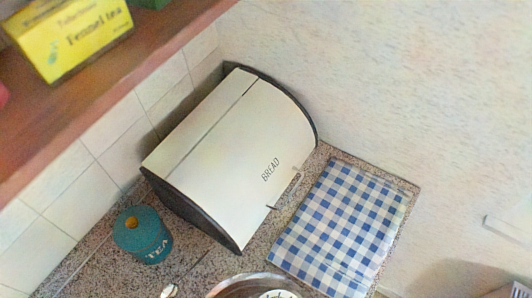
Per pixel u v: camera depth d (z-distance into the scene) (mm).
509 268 833
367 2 555
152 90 743
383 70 639
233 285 710
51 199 626
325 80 752
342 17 606
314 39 684
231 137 737
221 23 814
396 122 716
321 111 839
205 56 849
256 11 719
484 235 802
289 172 816
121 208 800
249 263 740
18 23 334
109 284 728
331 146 910
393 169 835
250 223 738
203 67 862
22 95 376
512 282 814
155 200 848
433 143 694
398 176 843
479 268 917
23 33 320
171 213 824
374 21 574
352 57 661
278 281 709
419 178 801
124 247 663
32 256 638
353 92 728
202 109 777
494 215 732
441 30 512
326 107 817
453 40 512
